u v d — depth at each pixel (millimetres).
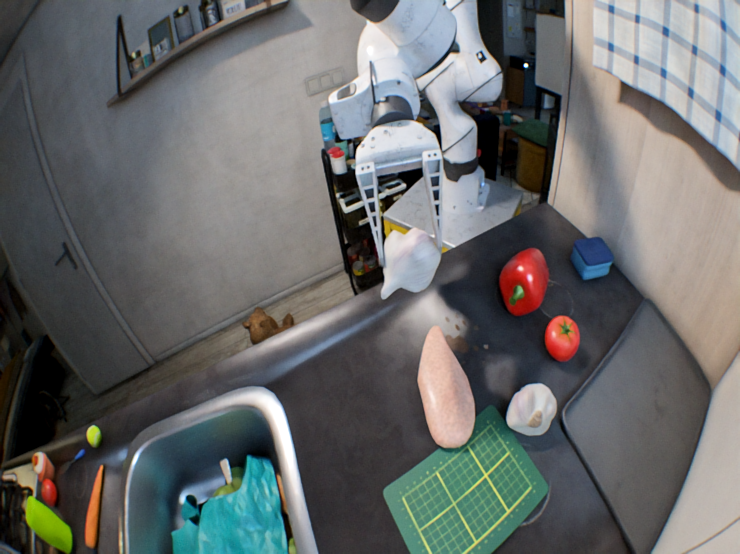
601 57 290
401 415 360
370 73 326
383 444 339
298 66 1245
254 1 953
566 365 348
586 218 499
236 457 469
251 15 917
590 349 351
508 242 538
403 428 348
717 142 119
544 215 578
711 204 175
